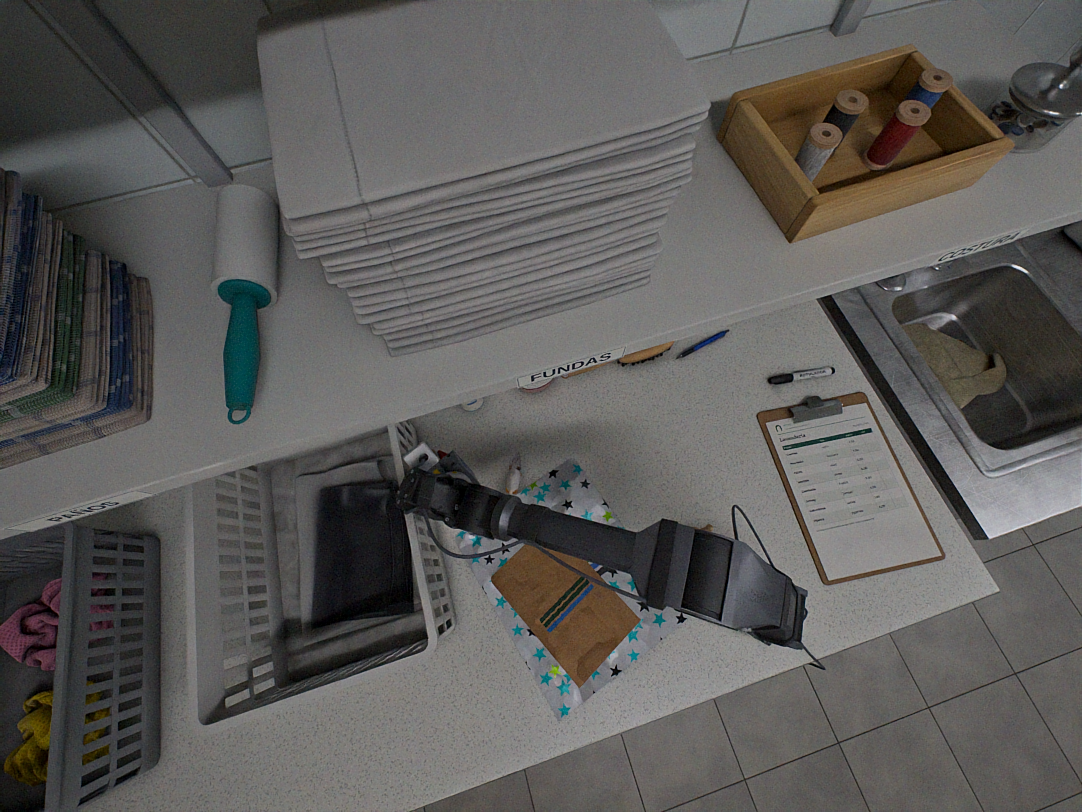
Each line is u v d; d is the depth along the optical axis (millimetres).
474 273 299
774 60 488
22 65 332
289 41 267
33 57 330
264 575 735
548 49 258
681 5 434
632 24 264
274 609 730
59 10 302
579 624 734
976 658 1466
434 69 254
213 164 422
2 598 763
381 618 741
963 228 401
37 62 333
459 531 794
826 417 849
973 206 410
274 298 379
